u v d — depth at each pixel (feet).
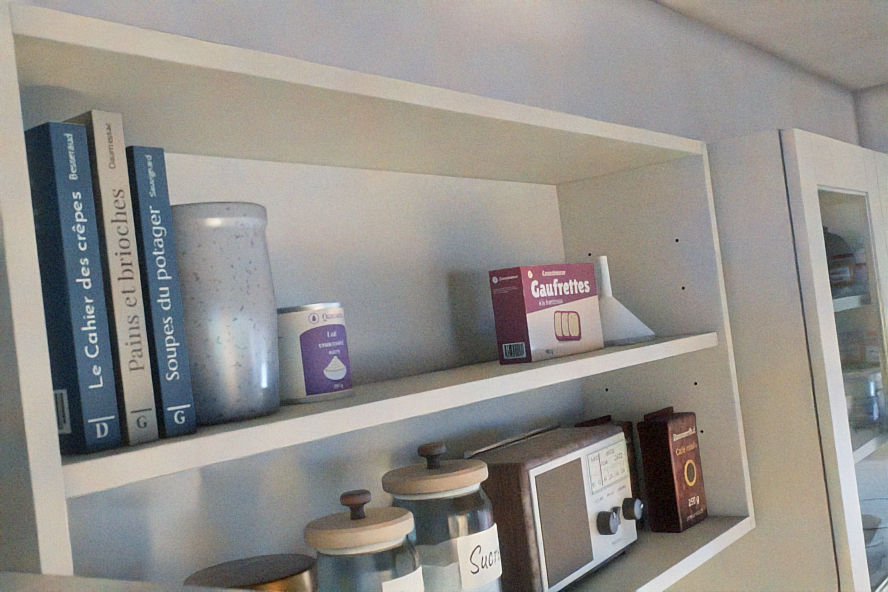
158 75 2.115
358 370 3.464
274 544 3.066
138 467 1.900
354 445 3.405
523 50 4.762
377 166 3.587
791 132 4.187
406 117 2.830
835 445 4.149
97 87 2.148
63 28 1.832
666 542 3.980
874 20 7.197
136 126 2.541
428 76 4.113
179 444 1.982
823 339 4.176
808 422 4.203
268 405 2.427
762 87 7.603
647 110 5.840
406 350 3.689
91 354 1.977
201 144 2.851
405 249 3.753
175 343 2.144
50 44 1.832
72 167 1.991
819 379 4.173
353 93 2.478
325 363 2.777
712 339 4.256
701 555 3.820
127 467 1.881
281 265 3.225
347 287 3.468
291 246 3.271
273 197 3.231
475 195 4.173
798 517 4.249
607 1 5.572
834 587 4.176
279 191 3.256
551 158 3.898
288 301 3.232
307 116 2.665
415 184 3.848
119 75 2.080
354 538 2.559
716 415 4.324
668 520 4.128
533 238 4.510
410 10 4.064
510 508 3.248
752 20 6.793
